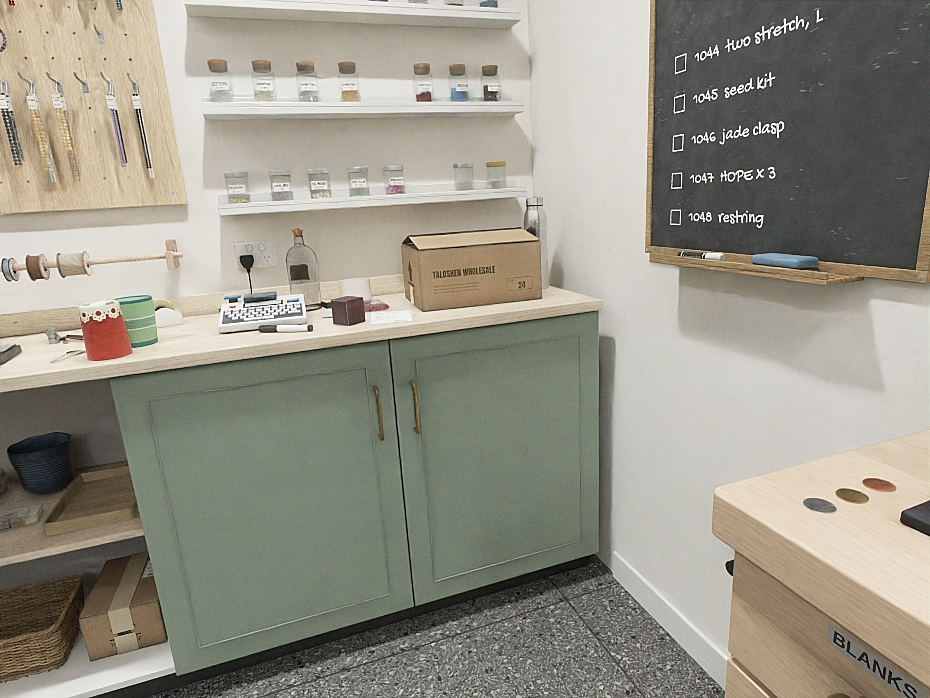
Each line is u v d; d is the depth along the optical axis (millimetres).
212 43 1569
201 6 1465
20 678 1414
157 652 1472
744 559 513
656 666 1471
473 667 1502
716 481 1328
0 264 1515
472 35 1802
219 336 1391
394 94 1761
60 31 1432
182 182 1595
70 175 1504
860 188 904
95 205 1537
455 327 1440
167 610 1366
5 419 1587
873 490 508
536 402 1592
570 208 1770
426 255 1504
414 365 1444
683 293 1344
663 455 1504
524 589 1787
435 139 1833
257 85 1556
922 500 488
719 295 1238
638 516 1655
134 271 1625
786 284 1075
